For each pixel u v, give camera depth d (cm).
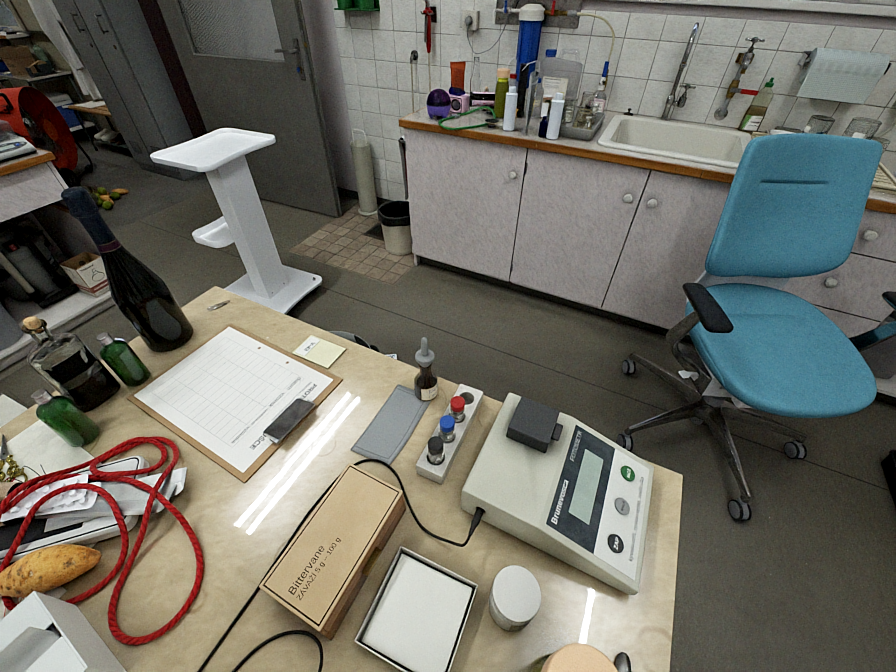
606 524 49.7
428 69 222.6
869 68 136.4
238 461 60.2
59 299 200.2
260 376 72.8
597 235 173.5
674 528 53.5
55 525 50.0
